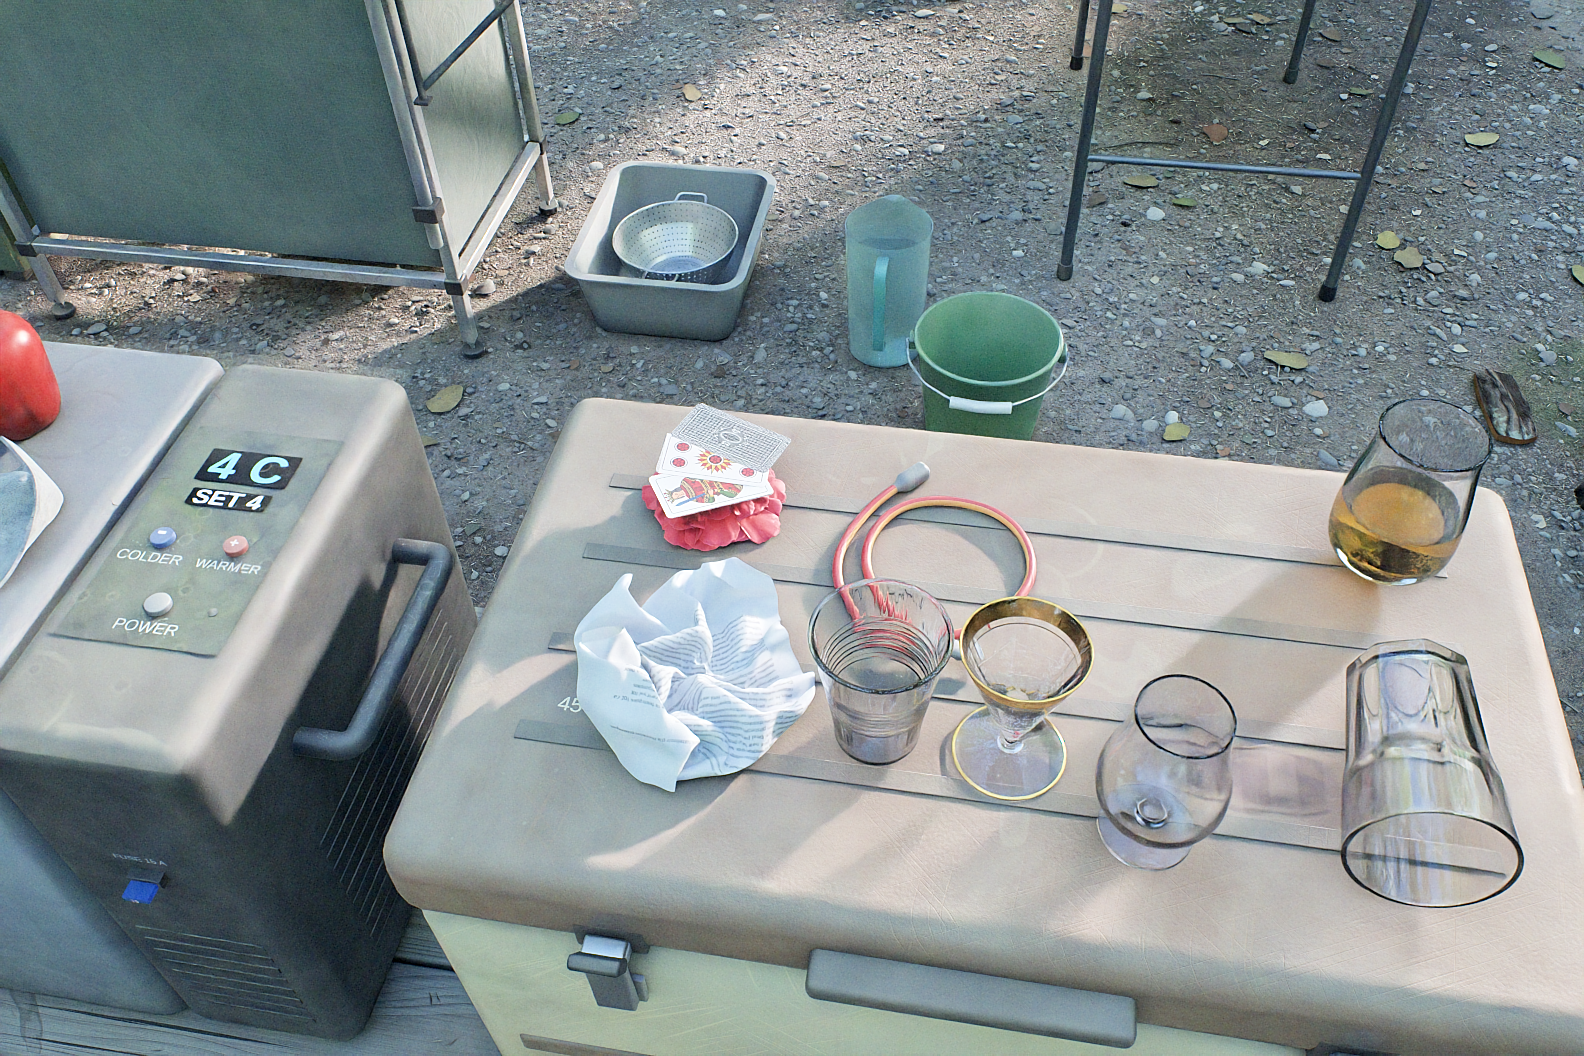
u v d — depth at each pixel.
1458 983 0.687
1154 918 0.716
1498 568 0.882
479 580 1.972
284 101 2.048
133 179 2.214
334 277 2.253
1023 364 2.140
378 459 0.984
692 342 2.345
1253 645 0.843
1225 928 0.711
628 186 2.510
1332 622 0.854
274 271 2.267
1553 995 0.682
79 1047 1.091
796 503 0.938
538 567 0.904
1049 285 2.437
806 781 0.781
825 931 0.726
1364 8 3.160
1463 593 0.868
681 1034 0.865
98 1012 1.111
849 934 0.724
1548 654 1.827
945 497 0.930
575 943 0.802
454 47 2.155
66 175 2.233
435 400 2.251
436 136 2.125
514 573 0.902
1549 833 0.746
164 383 1.018
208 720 0.806
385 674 0.938
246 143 2.119
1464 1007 0.681
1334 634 0.846
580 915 0.756
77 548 0.904
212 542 0.899
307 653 0.909
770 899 0.731
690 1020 0.844
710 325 2.306
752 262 2.437
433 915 0.820
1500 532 0.906
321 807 0.954
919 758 0.790
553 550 0.914
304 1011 1.023
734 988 0.793
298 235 2.240
